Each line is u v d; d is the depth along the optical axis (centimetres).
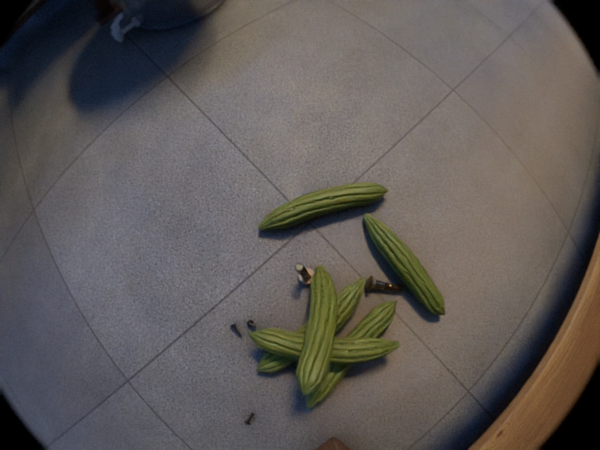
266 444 38.3
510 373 39.5
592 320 22.4
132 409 39.2
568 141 50.5
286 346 36.0
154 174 48.6
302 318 43.2
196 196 47.6
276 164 48.6
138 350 41.9
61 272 44.7
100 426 37.8
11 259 45.1
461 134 49.9
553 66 56.8
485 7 61.3
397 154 48.9
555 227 45.6
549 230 45.5
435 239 45.6
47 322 42.3
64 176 49.0
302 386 29.6
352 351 35.8
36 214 47.3
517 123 51.0
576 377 20.7
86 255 45.4
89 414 38.2
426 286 40.2
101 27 59.7
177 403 39.9
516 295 42.9
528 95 53.1
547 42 59.8
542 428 19.5
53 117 52.8
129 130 50.8
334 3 58.2
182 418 39.2
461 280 44.0
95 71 55.3
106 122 51.5
